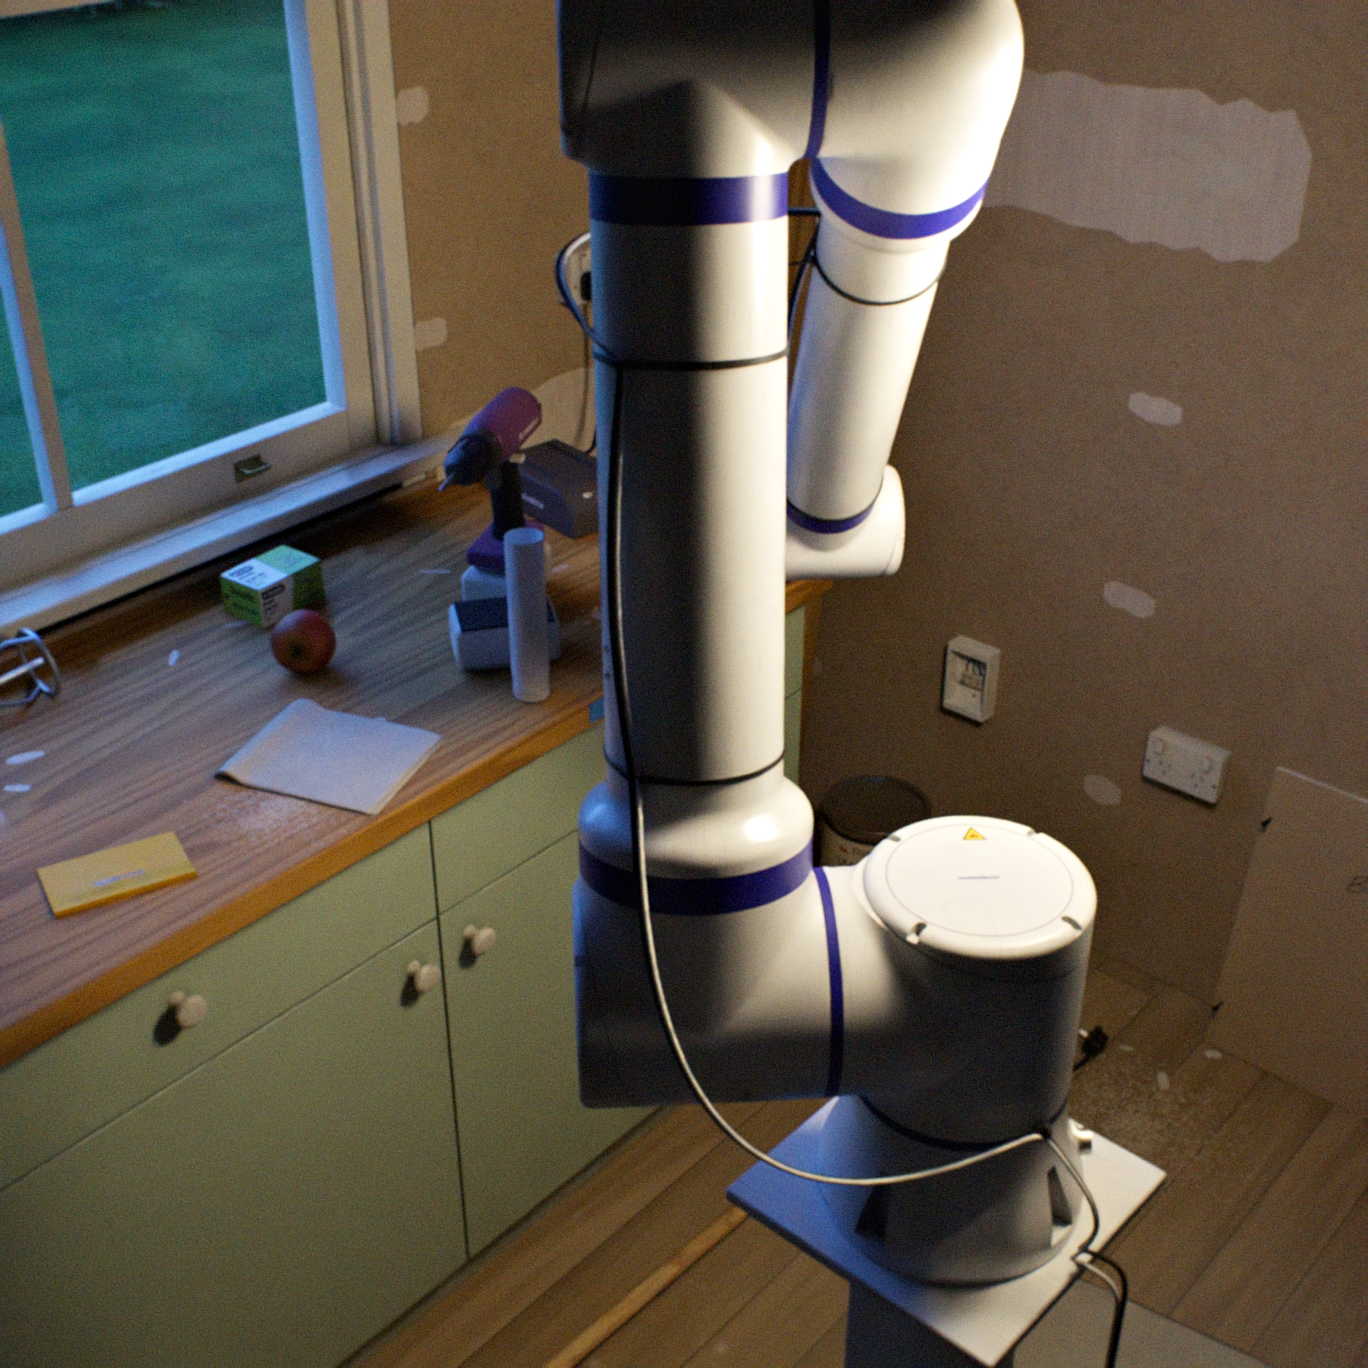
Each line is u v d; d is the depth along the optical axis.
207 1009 1.657
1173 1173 2.391
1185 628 2.457
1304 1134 2.454
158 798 1.730
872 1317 1.403
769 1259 2.263
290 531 2.344
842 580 2.843
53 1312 1.637
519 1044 2.061
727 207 1.009
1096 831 2.700
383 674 1.936
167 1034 1.629
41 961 1.518
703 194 1.003
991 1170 1.243
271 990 1.714
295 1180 1.837
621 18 0.969
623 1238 2.292
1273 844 2.466
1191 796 2.559
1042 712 2.679
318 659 1.907
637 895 1.120
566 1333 2.164
